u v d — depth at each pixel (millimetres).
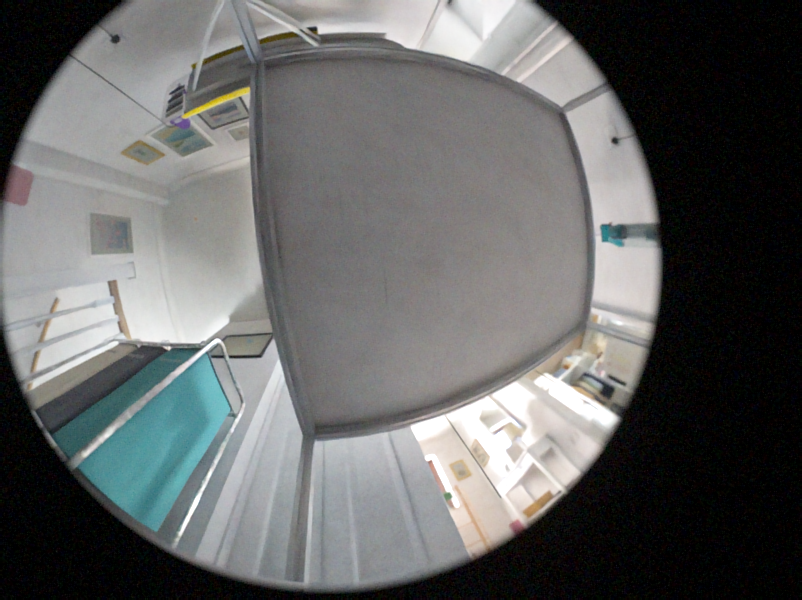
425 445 2368
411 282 460
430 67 411
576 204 442
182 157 1539
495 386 452
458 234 452
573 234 452
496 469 1128
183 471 258
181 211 2128
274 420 800
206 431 430
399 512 255
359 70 416
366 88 422
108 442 129
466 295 463
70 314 730
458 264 457
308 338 468
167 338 1958
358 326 466
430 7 391
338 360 473
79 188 850
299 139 434
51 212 574
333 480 429
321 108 427
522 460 680
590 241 438
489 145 432
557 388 1761
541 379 2156
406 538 162
